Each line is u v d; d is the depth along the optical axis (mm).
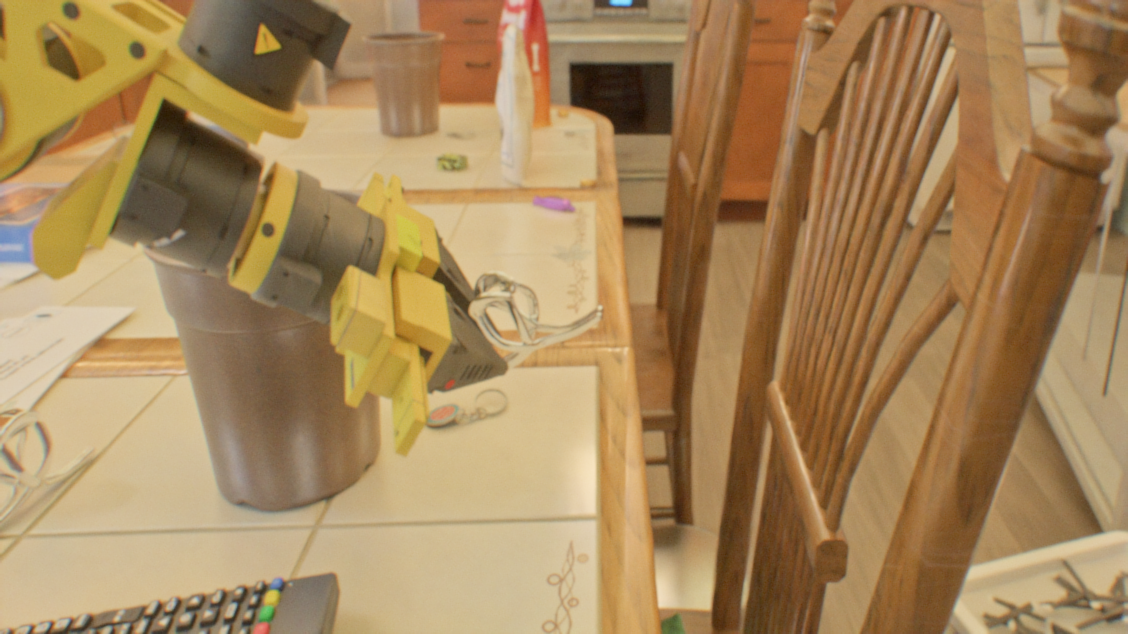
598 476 586
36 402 676
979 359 351
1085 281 2359
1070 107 314
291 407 523
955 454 365
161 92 347
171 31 375
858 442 510
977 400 354
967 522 374
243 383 510
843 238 602
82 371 724
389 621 459
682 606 1122
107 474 585
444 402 675
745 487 846
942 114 477
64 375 717
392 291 422
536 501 557
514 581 487
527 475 584
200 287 485
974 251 385
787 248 789
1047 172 319
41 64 326
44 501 558
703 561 1201
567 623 457
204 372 515
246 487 539
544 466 594
